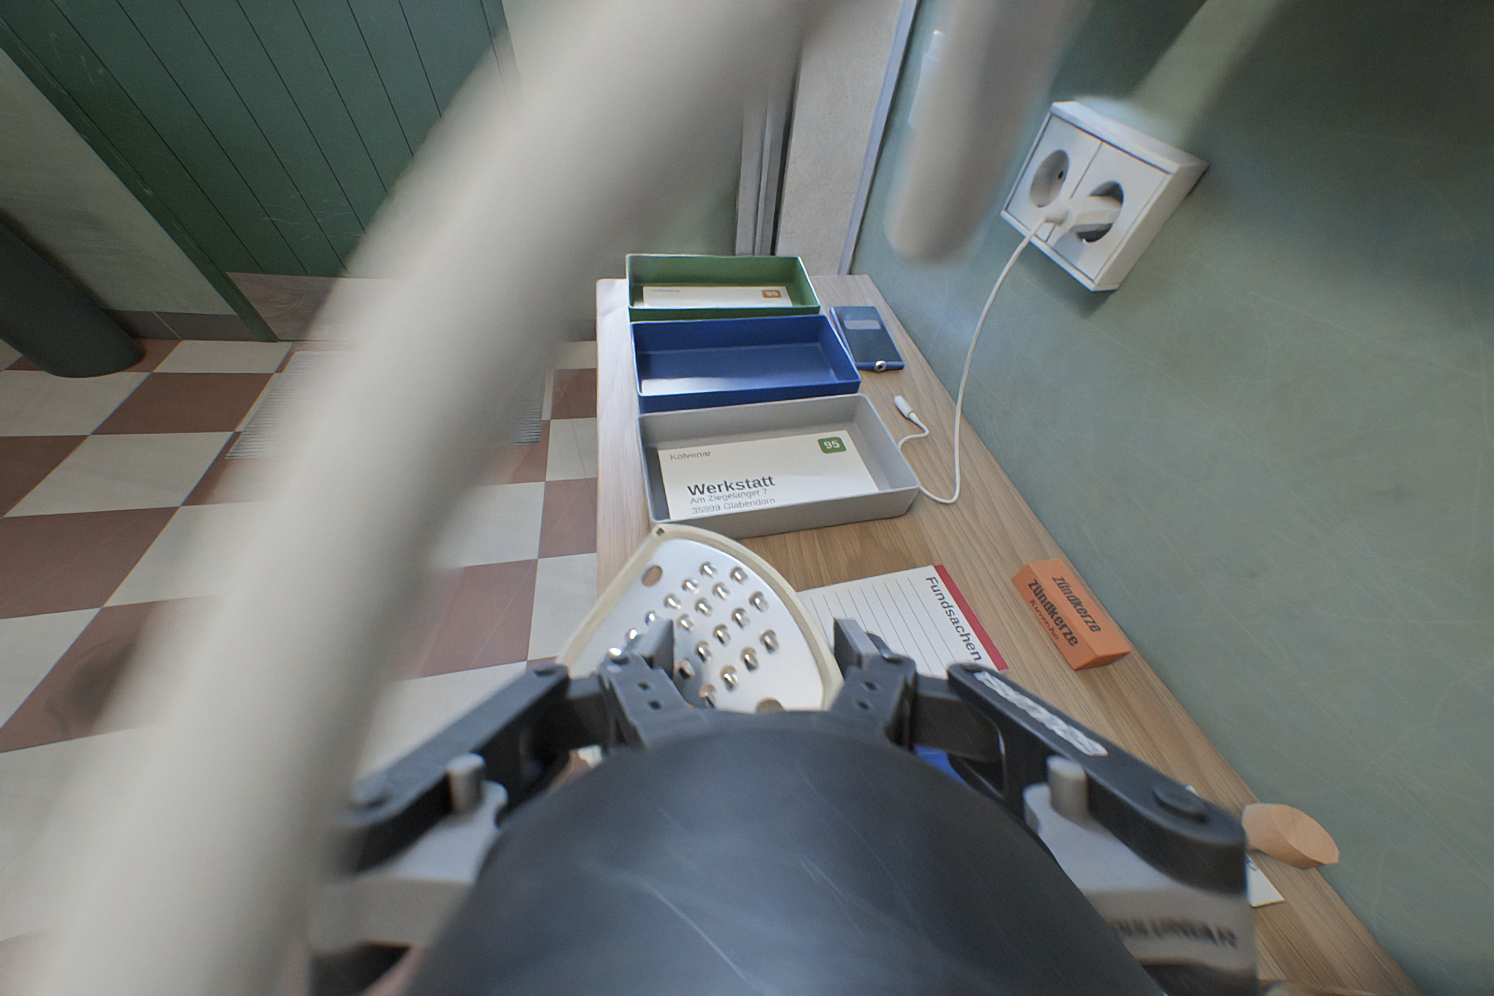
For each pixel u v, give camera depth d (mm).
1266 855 350
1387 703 312
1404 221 292
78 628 1259
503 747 105
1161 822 77
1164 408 398
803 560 466
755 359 663
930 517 510
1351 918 336
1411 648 301
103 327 1748
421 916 78
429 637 1272
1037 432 516
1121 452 433
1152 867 79
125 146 1536
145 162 1562
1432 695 297
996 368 565
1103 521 454
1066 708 396
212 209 1648
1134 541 429
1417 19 292
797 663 165
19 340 1665
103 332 1747
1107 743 97
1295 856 298
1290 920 332
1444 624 290
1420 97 289
